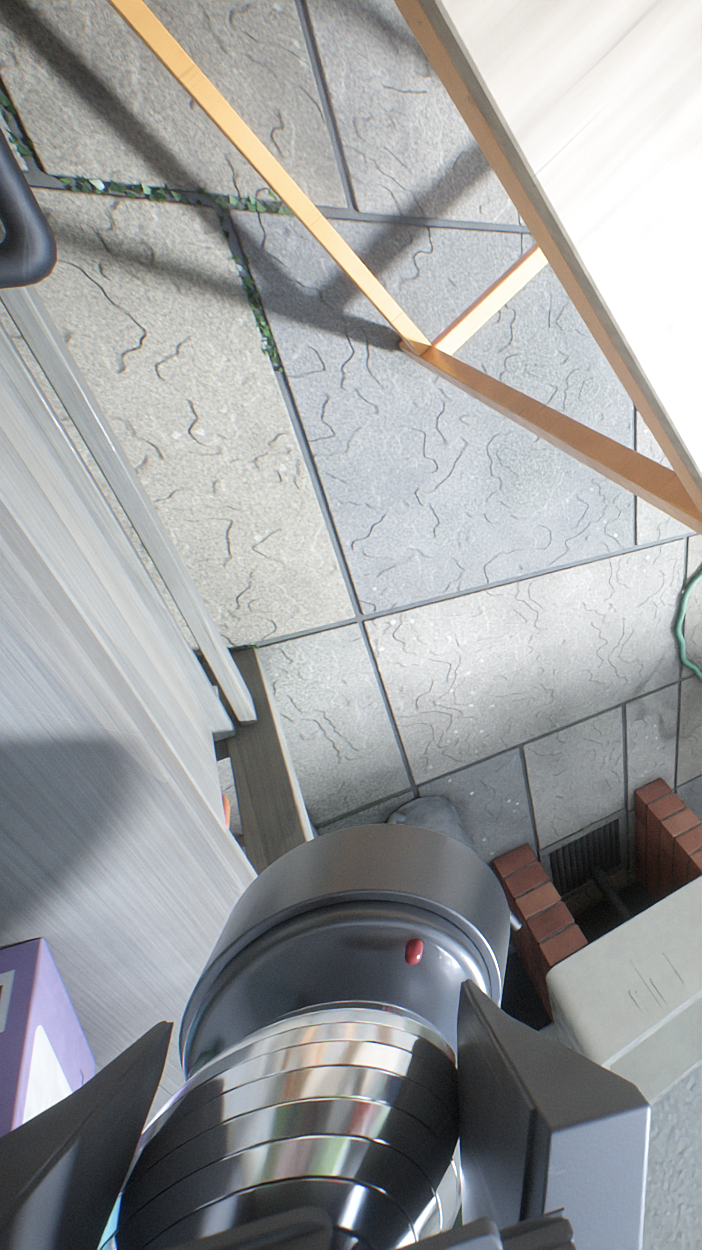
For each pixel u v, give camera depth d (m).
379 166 0.829
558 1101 0.117
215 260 0.781
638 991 1.380
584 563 1.359
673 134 0.256
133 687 0.247
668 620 1.606
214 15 0.697
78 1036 0.271
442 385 1.002
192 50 0.699
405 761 1.332
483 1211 0.129
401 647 1.188
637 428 1.264
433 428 1.026
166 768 0.245
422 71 0.812
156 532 0.705
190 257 0.768
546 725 1.528
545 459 1.175
